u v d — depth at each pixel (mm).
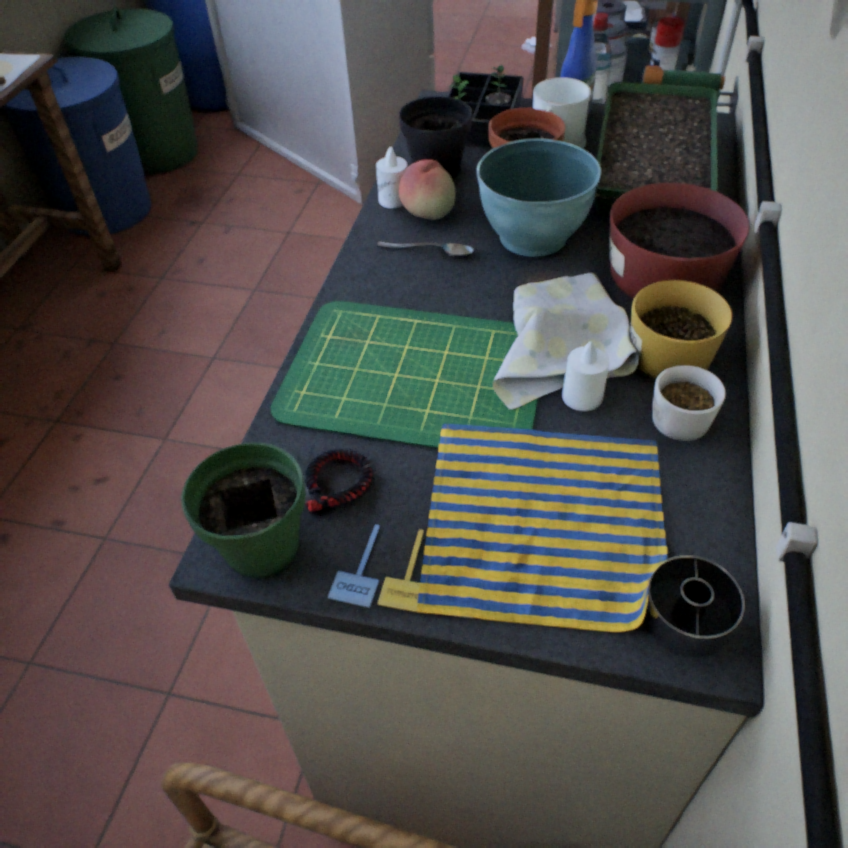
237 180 2763
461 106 1203
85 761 1441
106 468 1903
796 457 683
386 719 917
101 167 2393
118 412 2027
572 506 806
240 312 2281
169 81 2622
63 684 1541
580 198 1000
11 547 1759
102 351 2186
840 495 563
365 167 2558
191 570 770
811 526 603
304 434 884
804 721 521
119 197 2491
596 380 860
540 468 840
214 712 1494
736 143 1277
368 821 780
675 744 786
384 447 868
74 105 2235
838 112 722
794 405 714
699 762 804
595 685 732
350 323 1005
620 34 2155
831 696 524
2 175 2425
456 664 767
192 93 3044
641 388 916
